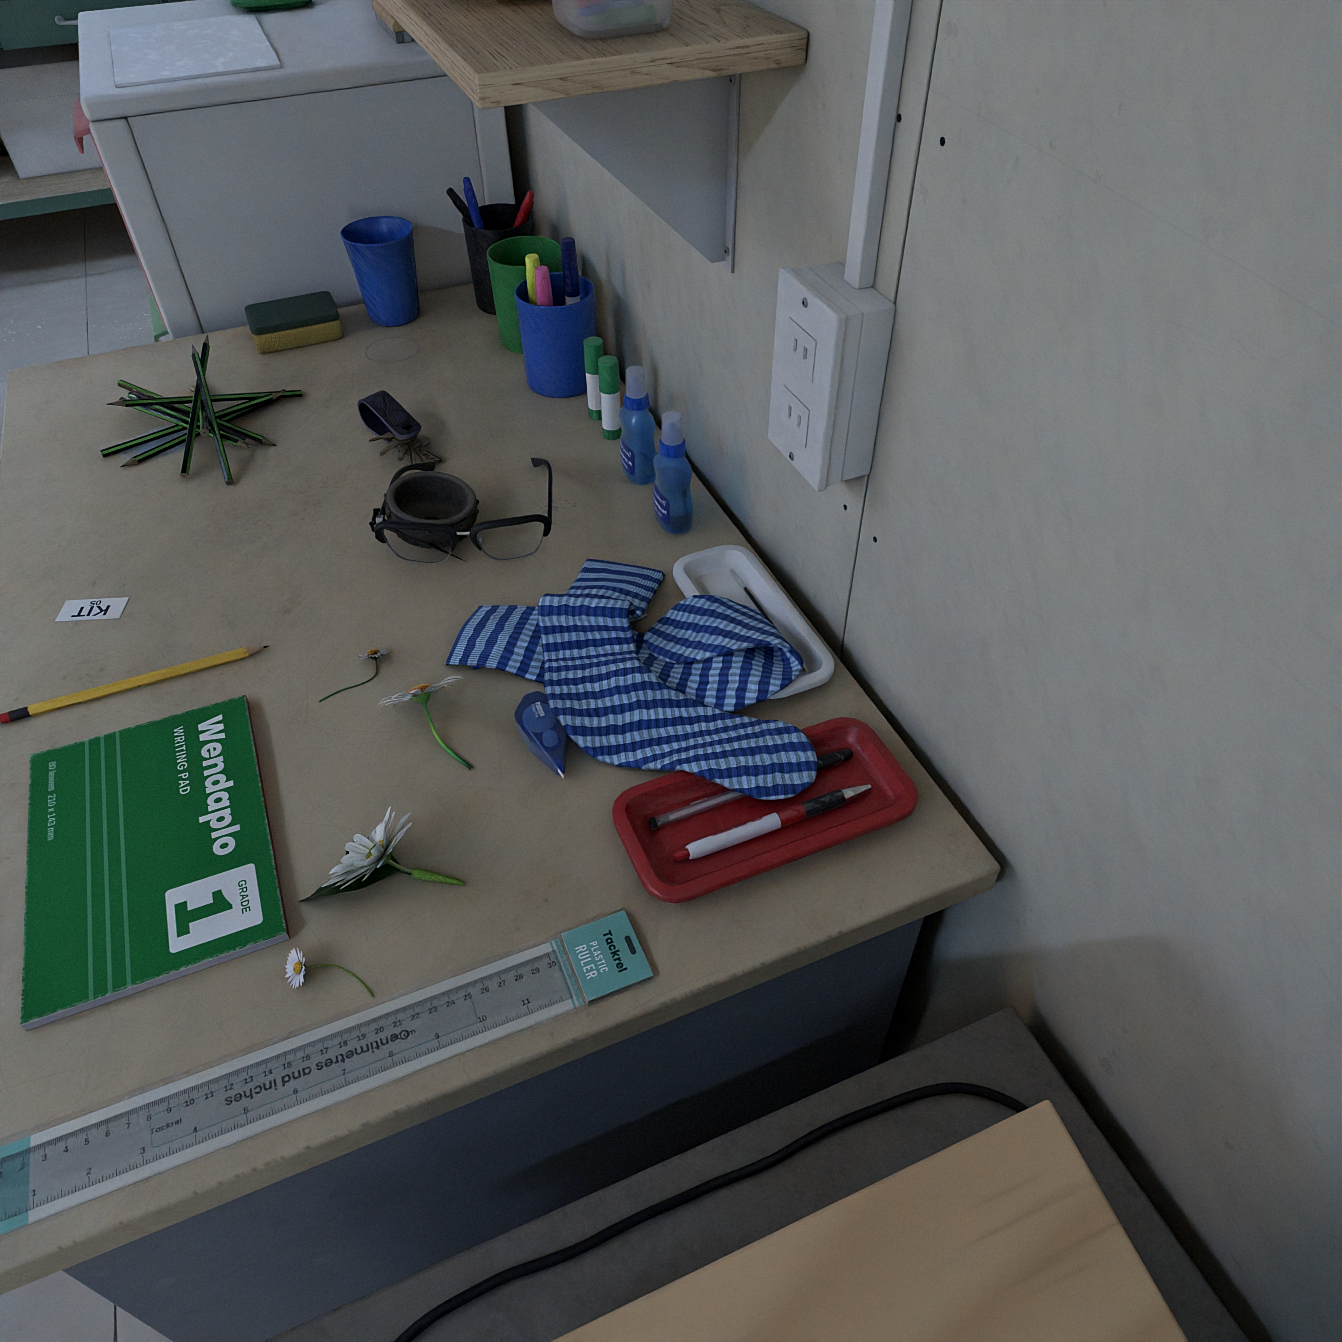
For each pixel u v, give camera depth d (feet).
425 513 2.872
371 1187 2.020
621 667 2.372
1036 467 1.664
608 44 1.847
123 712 2.382
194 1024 1.832
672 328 2.996
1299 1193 1.578
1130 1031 1.871
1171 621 1.484
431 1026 1.821
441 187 3.791
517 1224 2.483
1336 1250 1.539
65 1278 3.695
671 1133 2.488
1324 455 1.185
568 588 2.680
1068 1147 1.114
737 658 2.386
